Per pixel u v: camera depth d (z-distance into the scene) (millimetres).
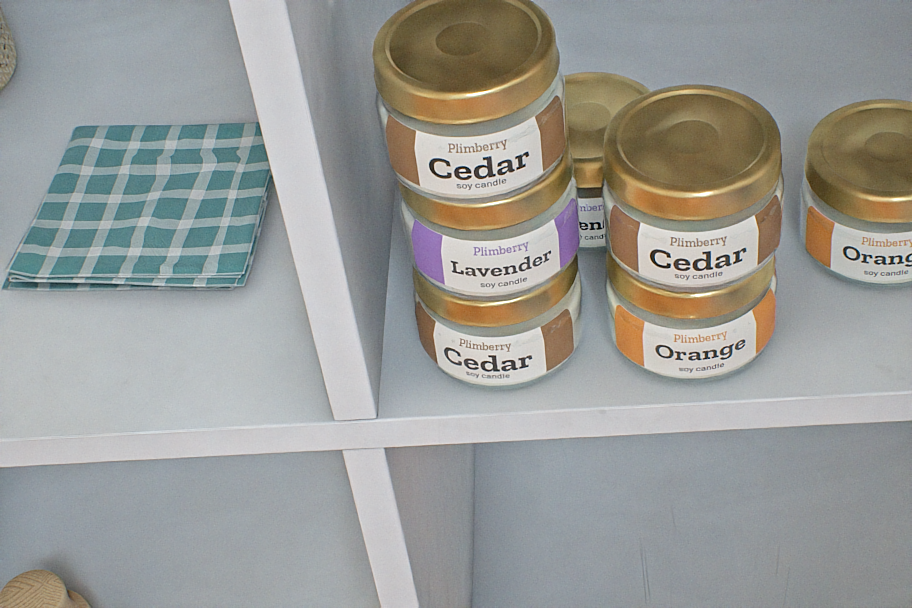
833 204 695
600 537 1094
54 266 765
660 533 1091
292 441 700
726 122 641
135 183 803
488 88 582
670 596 1055
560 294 671
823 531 1079
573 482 1129
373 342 691
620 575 1070
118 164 815
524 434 695
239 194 789
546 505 1117
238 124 823
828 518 1086
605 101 744
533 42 600
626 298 668
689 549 1080
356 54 691
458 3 623
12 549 1136
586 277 738
